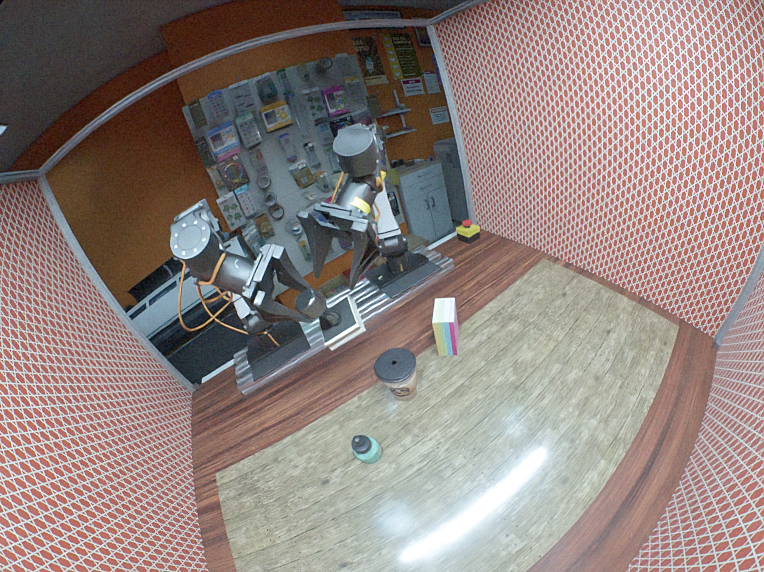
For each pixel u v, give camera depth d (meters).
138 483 0.283
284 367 0.700
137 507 0.238
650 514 0.178
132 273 1.635
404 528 0.328
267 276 0.341
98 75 0.671
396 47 2.018
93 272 0.419
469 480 0.370
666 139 0.280
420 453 0.439
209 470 0.477
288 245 2.033
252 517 0.372
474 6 0.423
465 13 0.462
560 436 0.371
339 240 2.111
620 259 0.551
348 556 0.298
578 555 0.194
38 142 0.587
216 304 1.485
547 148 0.589
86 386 0.286
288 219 1.945
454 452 0.422
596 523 0.221
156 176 1.483
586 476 0.292
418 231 2.679
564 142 0.530
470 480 0.370
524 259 0.816
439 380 0.562
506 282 0.754
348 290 0.881
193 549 0.278
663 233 0.395
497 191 0.863
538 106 0.525
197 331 1.509
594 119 0.414
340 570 0.277
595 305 0.568
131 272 1.626
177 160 1.539
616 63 0.271
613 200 0.492
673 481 0.192
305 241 1.945
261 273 0.315
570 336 0.531
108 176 1.202
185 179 1.651
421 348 0.653
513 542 0.256
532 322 0.604
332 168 1.855
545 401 0.438
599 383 0.413
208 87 1.172
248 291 0.309
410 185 2.396
